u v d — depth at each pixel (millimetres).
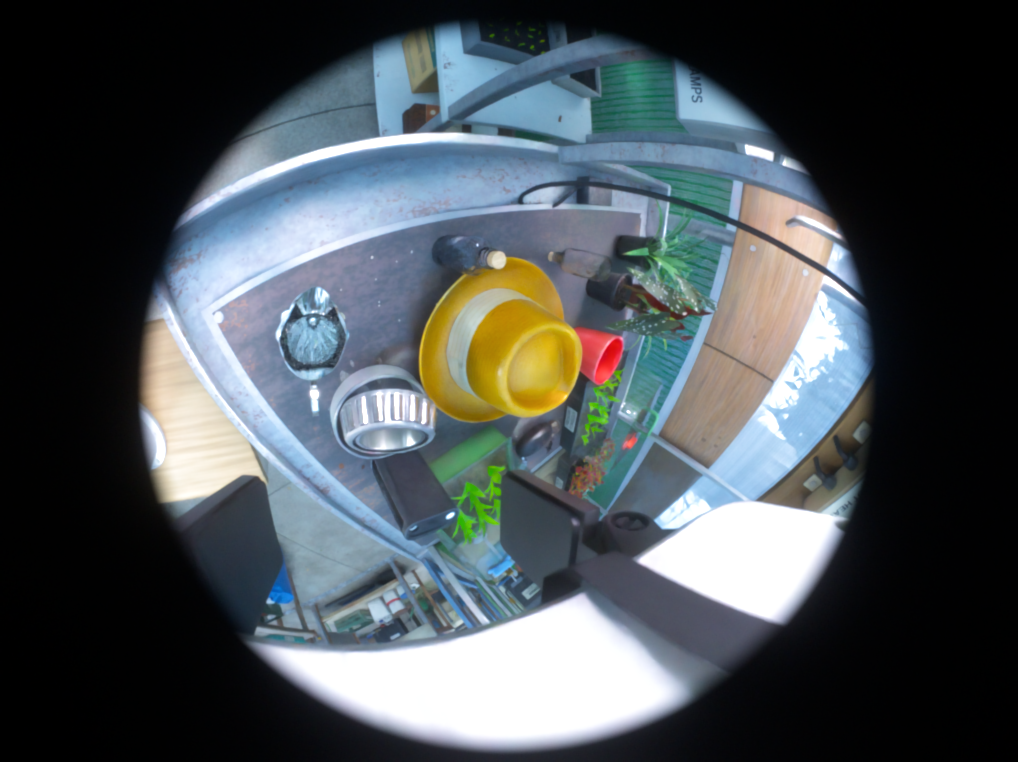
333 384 244
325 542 1296
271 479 879
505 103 300
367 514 384
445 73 207
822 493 113
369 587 1954
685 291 309
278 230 138
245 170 318
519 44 183
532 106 329
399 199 198
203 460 188
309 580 1318
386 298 241
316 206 151
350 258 195
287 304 173
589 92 324
